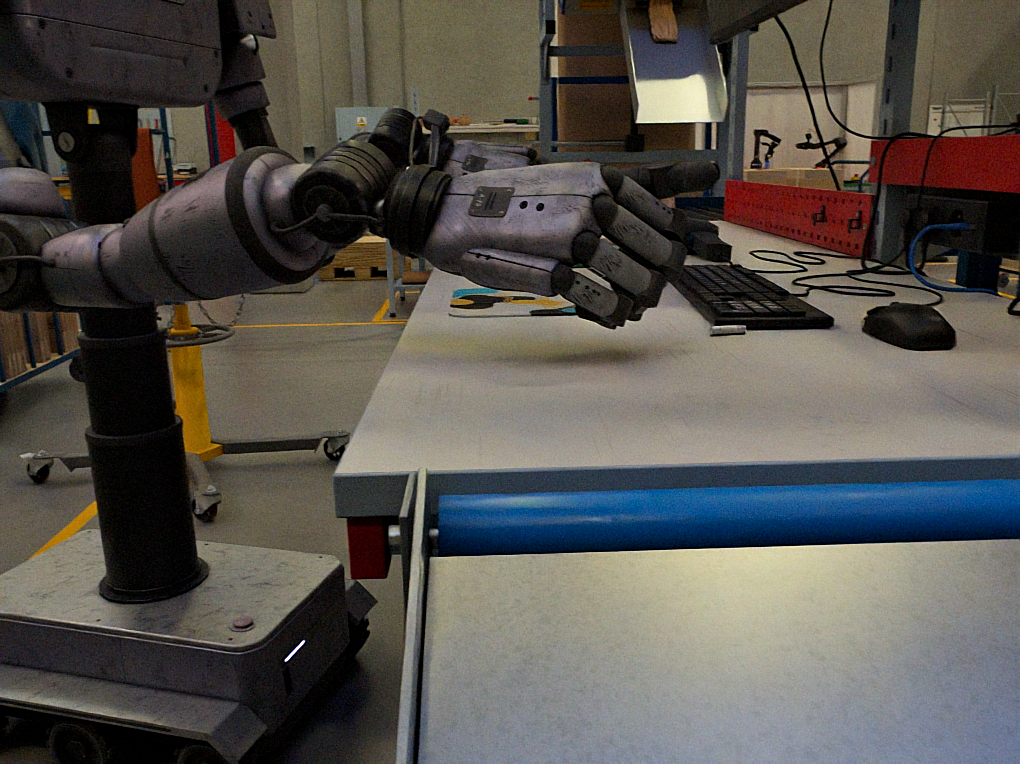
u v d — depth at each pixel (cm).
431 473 55.1
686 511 49.7
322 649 175.1
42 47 128.6
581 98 405.5
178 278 92.5
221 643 153.0
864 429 61.8
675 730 39.4
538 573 46.7
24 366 395.1
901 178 139.7
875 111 758.4
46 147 1255.8
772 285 115.3
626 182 79.9
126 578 167.9
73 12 133.7
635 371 79.3
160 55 153.8
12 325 385.1
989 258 257.8
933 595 45.5
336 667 183.4
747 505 50.0
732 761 38.2
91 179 152.2
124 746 160.5
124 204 155.9
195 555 176.2
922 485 51.4
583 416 66.0
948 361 81.0
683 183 81.0
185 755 151.2
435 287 132.4
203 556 186.6
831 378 75.7
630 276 78.9
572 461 56.4
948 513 49.8
